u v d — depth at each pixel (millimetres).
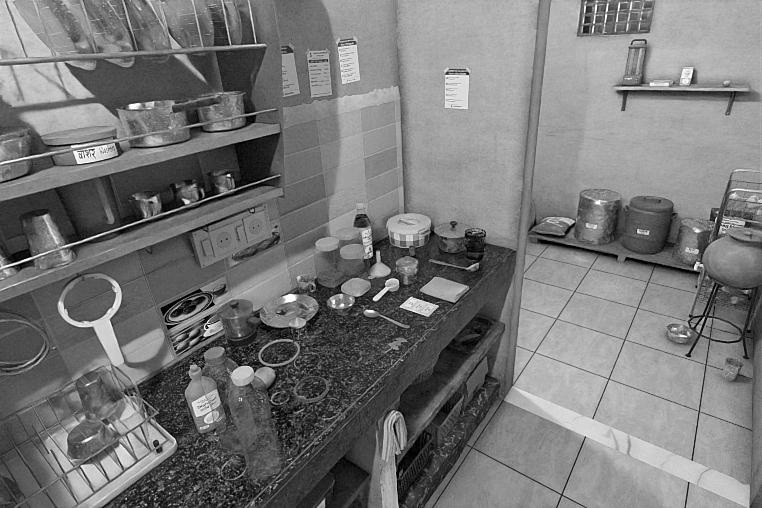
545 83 3662
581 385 2288
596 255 3564
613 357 2465
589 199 3459
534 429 2054
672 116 3220
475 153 1790
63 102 956
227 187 1198
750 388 2202
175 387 1212
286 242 1566
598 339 2613
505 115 1653
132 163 878
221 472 960
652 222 3253
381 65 1769
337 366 1251
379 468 1344
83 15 812
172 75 1127
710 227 3092
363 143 1777
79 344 1088
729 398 2153
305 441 1022
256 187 1270
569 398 2212
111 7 773
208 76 1203
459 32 1638
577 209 3641
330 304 1504
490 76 1631
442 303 1512
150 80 1087
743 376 2278
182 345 1320
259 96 1153
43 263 851
